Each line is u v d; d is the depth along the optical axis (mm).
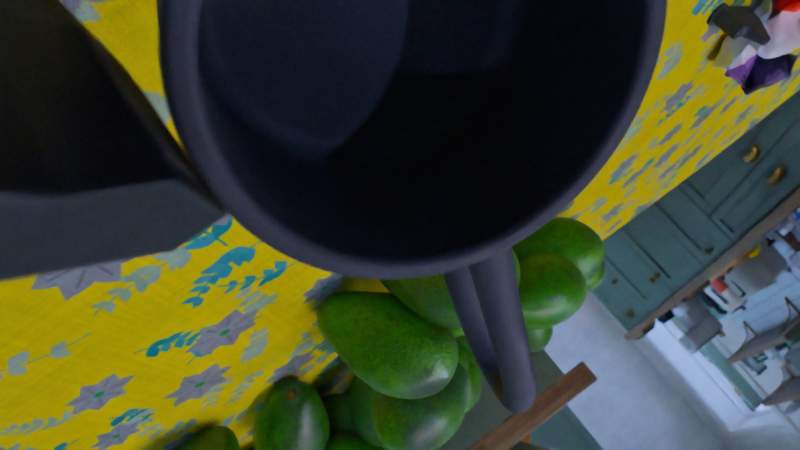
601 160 90
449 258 90
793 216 2389
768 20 462
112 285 229
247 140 94
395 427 378
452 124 117
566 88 97
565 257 505
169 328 285
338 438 491
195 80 61
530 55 106
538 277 456
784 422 3717
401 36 105
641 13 79
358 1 98
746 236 1991
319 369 505
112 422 330
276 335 380
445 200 102
